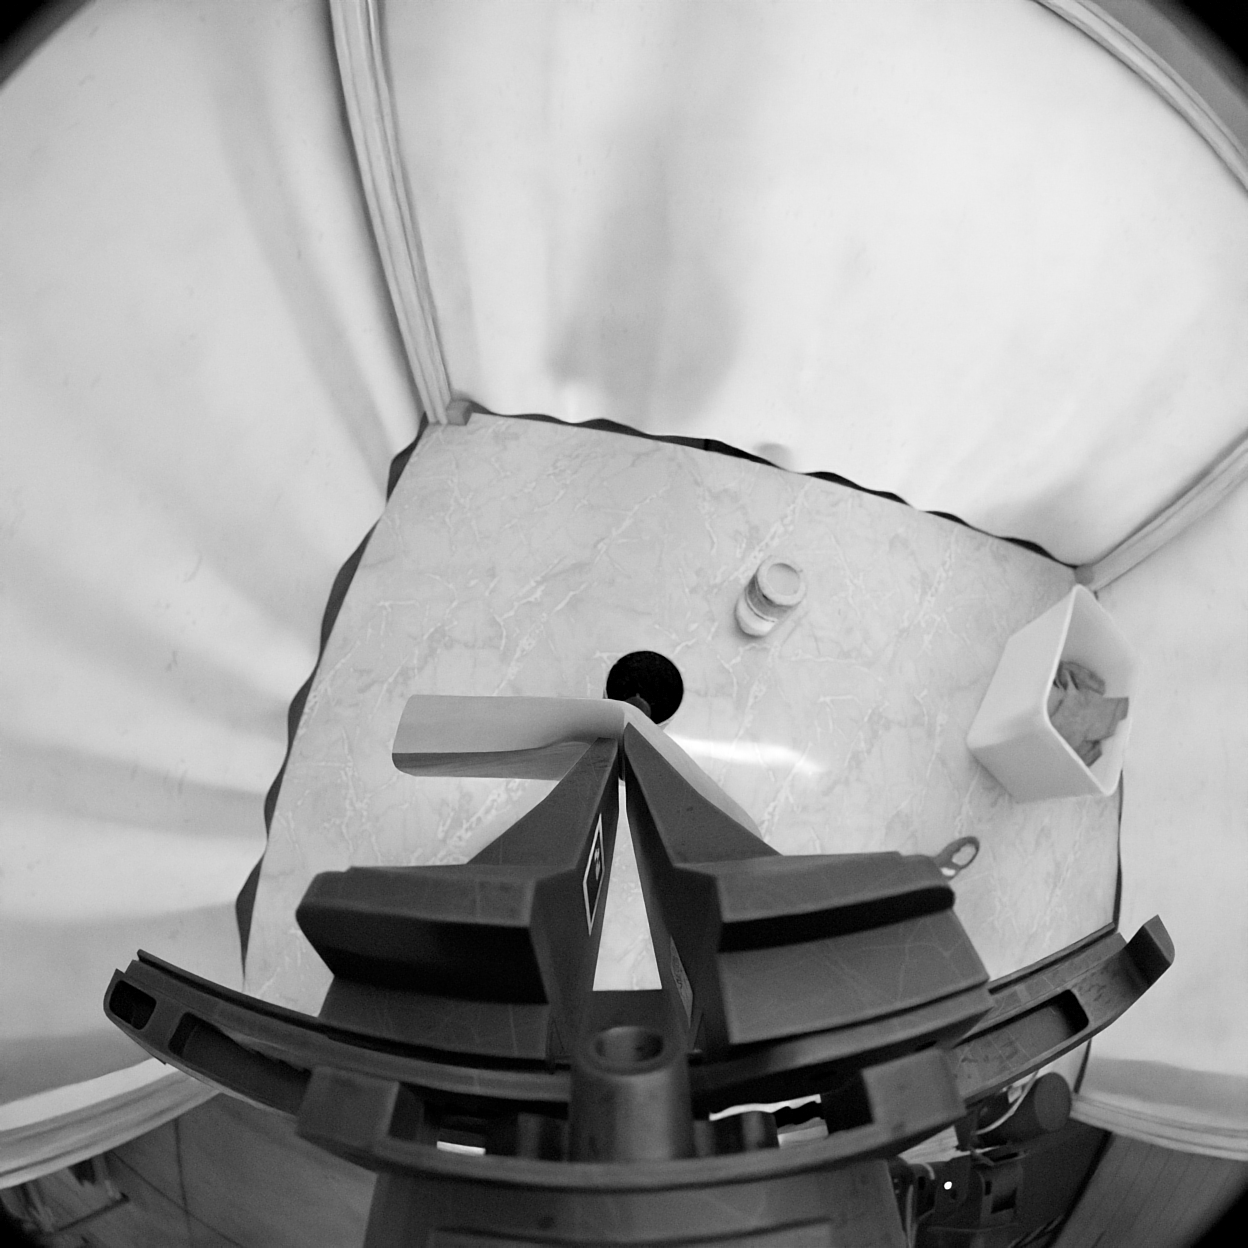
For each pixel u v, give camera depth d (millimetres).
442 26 200
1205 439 325
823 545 635
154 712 293
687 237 407
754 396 597
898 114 224
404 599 574
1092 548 614
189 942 321
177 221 180
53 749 193
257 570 416
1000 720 476
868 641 585
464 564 595
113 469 216
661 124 300
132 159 113
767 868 50
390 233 395
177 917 319
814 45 193
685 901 61
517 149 338
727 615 588
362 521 587
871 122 244
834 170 303
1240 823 256
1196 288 186
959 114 197
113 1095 153
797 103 253
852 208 331
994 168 233
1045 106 146
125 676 259
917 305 407
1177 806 386
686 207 375
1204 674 383
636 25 208
